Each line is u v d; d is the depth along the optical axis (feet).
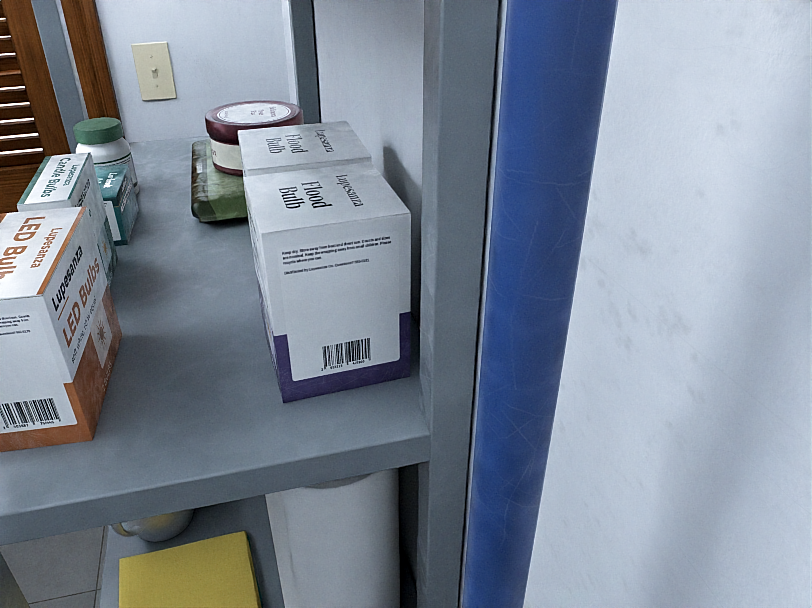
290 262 1.390
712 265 0.656
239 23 4.377
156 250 2.230
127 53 4.283
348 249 1.420
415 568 2.510
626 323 0.827
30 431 1.417
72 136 2.996
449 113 1.109
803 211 0.537
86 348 1.491
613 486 0.917
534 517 0.686
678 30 0.653
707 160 0.641
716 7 0.598
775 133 0.554
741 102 0.586
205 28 4.336
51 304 1.302
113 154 2.476
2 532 1.311
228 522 2.754
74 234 1.490
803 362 0.560
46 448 1.443
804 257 0.543
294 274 1.408
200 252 2.218
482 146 1.157
